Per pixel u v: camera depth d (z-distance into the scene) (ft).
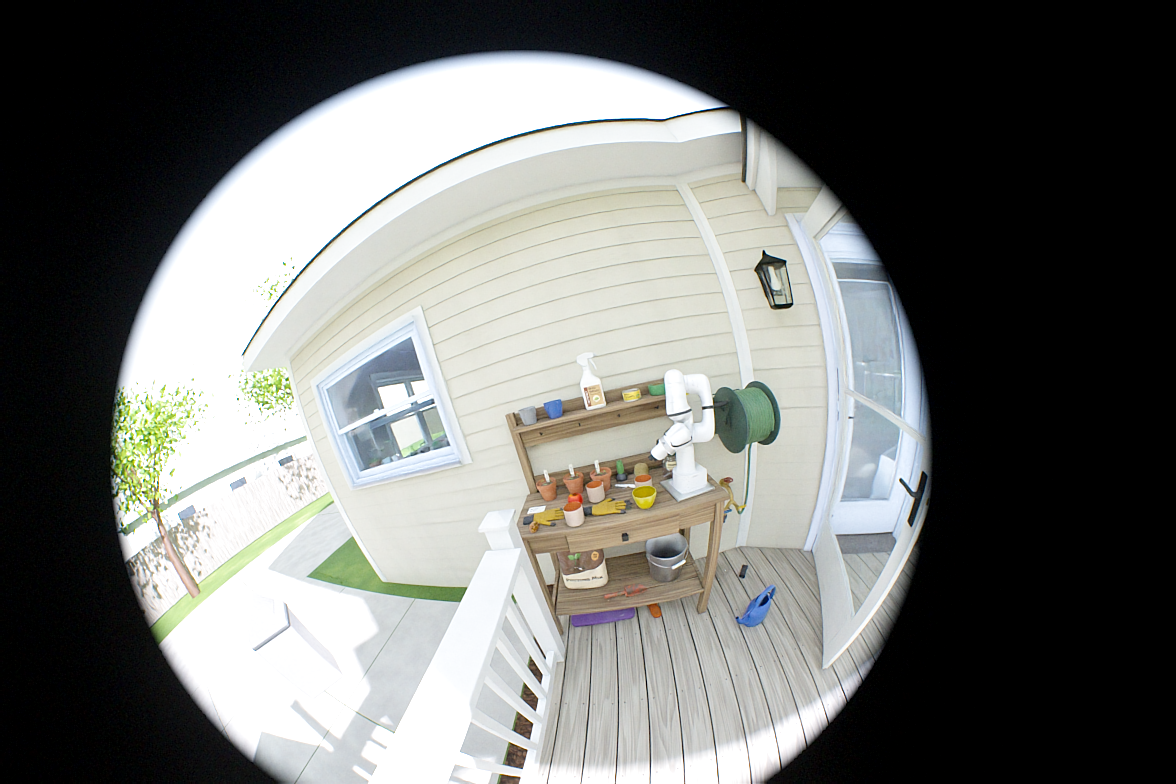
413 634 4.974
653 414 3.827
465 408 4.652
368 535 6.638
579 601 4.148
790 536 3.445
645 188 2.502
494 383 4.380
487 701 3.098
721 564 4.263
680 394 2.584
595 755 1.770
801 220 1.108
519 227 3.291
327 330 4.649
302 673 2.838
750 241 2.121
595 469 4.090
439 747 0.798
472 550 5.860
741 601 3.199
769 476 3.579
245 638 4.173
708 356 3.447
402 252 3.724
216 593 7.028
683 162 1.751
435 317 4.148
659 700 2.304
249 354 4.153
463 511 5.489
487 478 5.067
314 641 3.731
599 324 3.696
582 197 2.852
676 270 3.043
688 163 1.739
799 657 1.490
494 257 3.574
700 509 2.868
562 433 4.257
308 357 4.999
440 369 4.457
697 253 2.802
